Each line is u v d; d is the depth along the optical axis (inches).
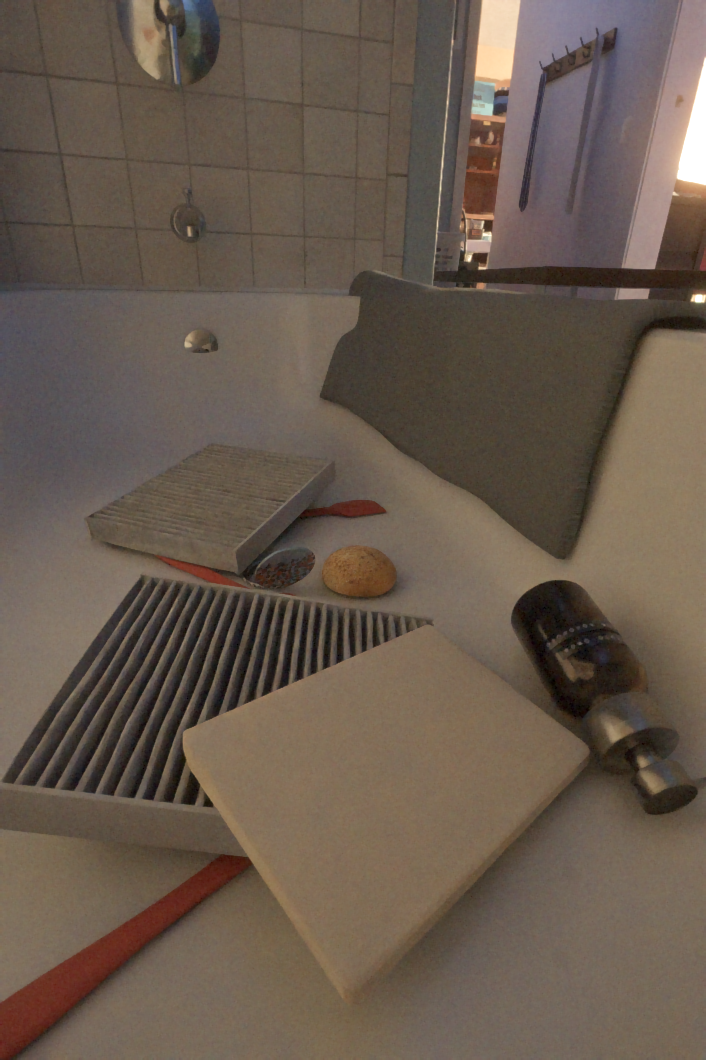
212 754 10.77
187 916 10.29
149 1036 8.64
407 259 47.41
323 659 15.20
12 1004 8.71
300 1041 8.63
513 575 21.25
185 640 14.42
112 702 12.24
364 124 41.93
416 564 23.15
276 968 9.54
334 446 38.38
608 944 9.99
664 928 10.24
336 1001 9.12
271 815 9.89
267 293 42.30
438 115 43.40
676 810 12.45
